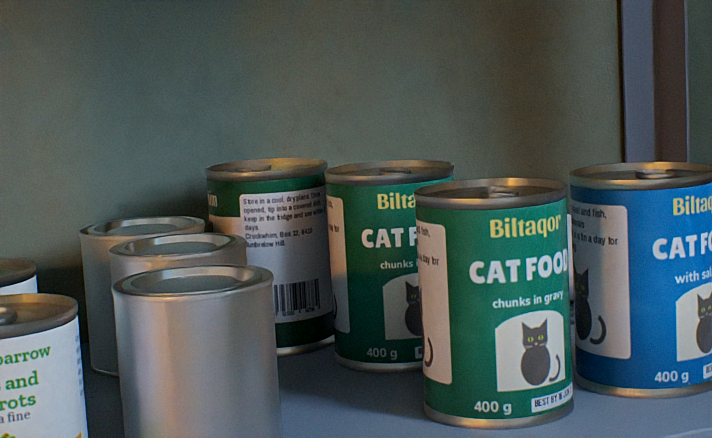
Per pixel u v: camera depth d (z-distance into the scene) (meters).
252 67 0.867
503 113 0.946
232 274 0.615
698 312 0.647
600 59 0.974
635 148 0.987
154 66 0.841
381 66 0.904
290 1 0.873
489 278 0.604
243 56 0.864
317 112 0.889
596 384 0.664
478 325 0.608
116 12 0.828
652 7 0.980
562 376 0.625
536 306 0.609
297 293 0.769
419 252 0.633
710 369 0.657
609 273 0.648
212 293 0.559
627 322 0.646
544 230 0.608
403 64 0.910
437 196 0.642
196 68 0.852
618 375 0.653
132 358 0.572
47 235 0.825
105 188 0.836
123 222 0.788
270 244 0.761
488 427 0.614
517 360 0.609
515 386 0.611
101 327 0.745
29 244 0.821
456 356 0.616
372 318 0.722
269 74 0.872
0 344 0.517
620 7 0.976
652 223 0.636
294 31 0.876
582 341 0.671
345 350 0.738
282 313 0.767
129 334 0.571
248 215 0.760
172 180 0.853
